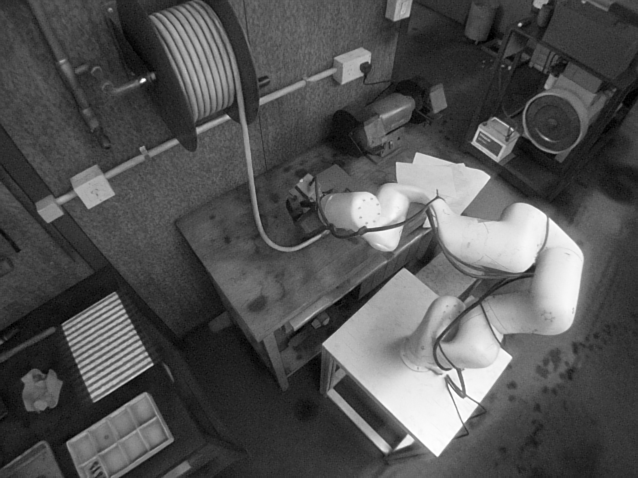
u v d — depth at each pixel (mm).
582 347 1867
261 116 1136
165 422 870
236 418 1672
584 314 1978
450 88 3193
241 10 848
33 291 985
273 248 1143
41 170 785
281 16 931
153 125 913
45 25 559
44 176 799
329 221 782
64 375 922
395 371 1072
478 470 1543
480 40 3651
